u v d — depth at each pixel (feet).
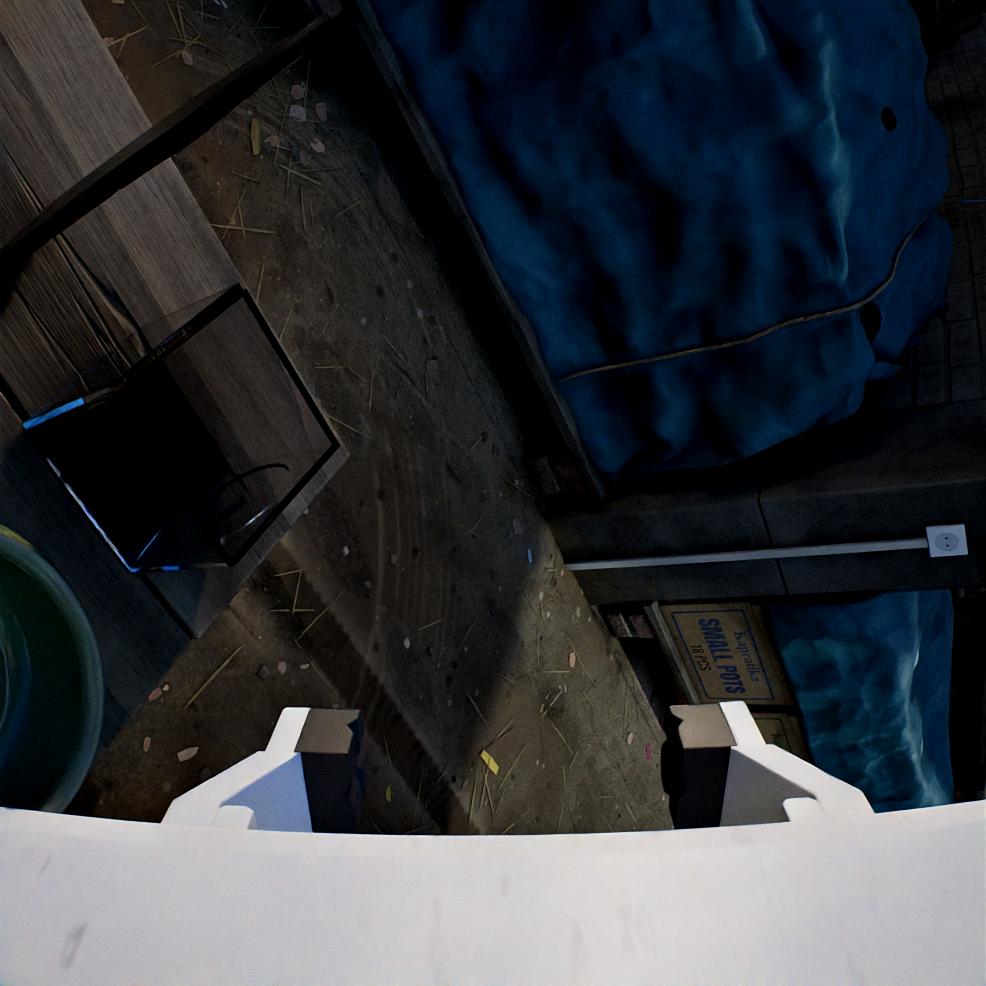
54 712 0.946
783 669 7.256
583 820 7.168
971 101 11.139
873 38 4.169
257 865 0.324
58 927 0.281
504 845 0.340
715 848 0.329
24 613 0.952
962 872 0.298
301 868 0.323
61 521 1.056
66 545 1.060
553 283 5.790
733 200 4.876
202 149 4.396
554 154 5.080
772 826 0.344
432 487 5.863
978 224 7.893
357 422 5.302
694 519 6.334
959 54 13.603
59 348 1.065
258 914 0.297
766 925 0.286
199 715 4.164
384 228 5.645
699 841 0.336
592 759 7.368
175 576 1.201
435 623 5.771
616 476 6.657
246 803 0.420
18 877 0.304
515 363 6.859
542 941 0.286
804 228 4.787
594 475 6.606
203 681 4.208
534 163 5.160
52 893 0.298
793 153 4.545
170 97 4.212
